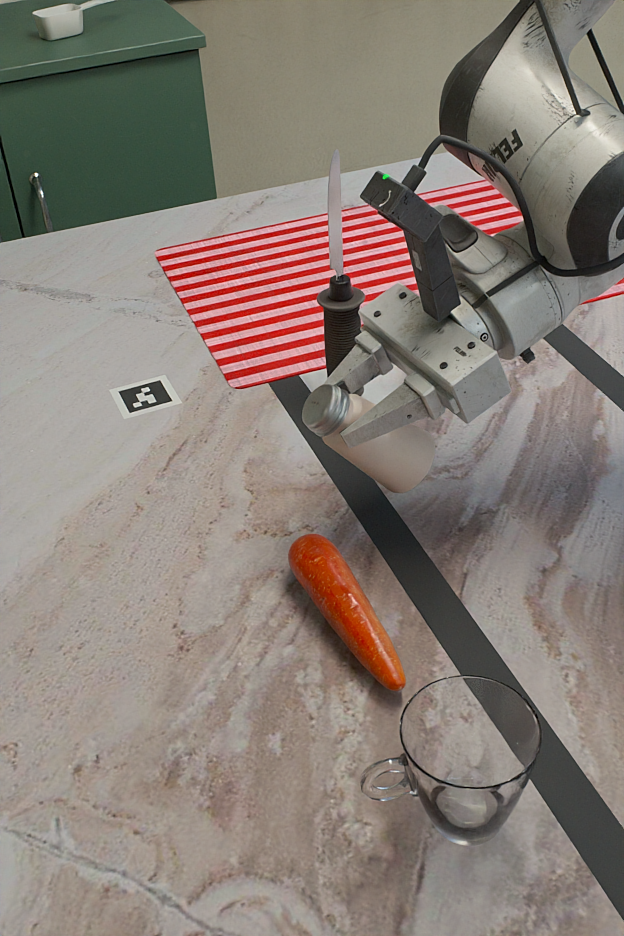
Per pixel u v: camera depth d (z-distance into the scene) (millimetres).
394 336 822
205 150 1751
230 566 861
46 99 1615
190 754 714
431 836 653
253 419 1028
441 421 1005
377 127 2295
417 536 876
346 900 623
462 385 766
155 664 781
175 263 1307
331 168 912
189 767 706
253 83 2142
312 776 694
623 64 2433
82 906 631
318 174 2305
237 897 629
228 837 662
